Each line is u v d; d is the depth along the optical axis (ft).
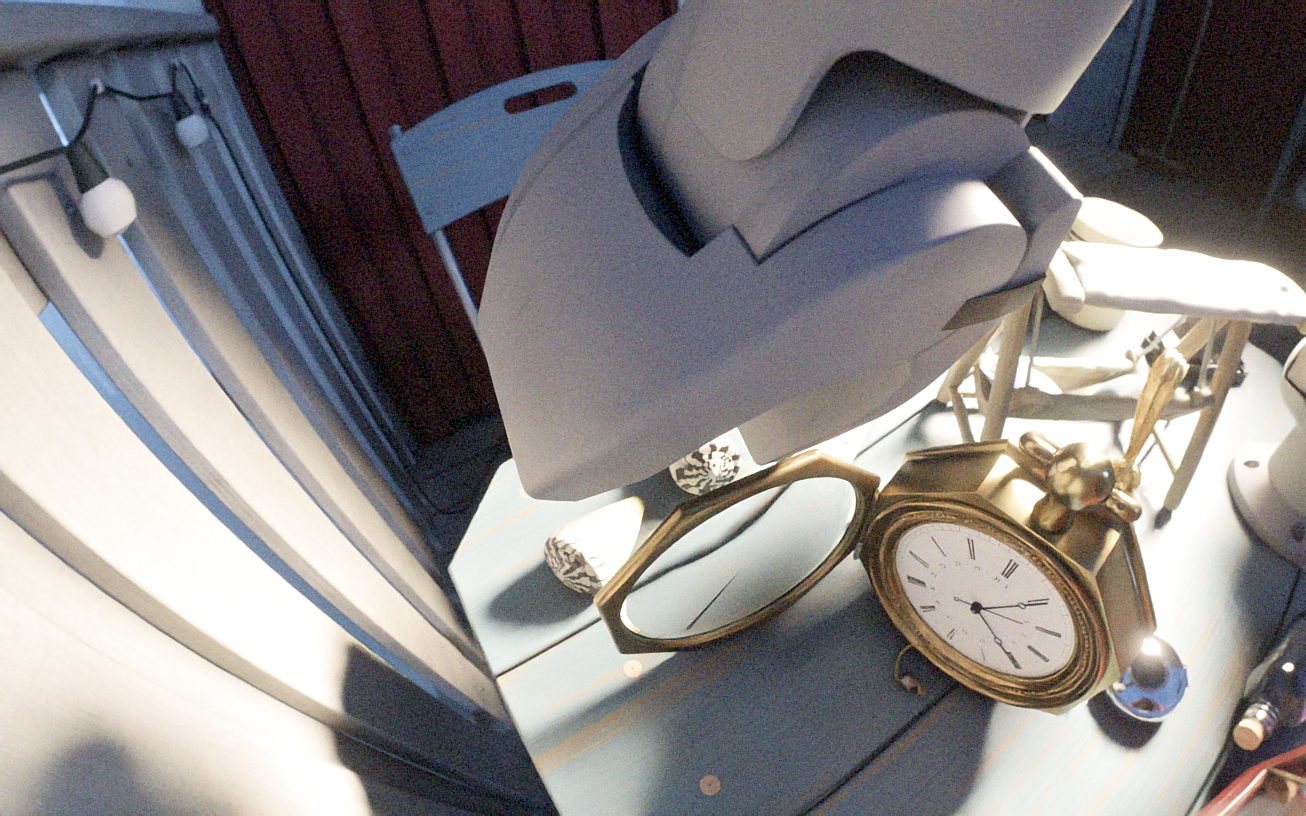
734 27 0.235
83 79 0.839
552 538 0.932
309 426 1.937
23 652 0.383
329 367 2.666
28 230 0.615
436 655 2.167
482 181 2.265
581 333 0.345
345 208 3.153
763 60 0.228
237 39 2.225
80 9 0.739
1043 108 0.211
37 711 0.365
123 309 0.881
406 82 2.936
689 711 0.807
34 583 0.490
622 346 0.319
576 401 0.347
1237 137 6.258
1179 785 0.556
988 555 0.601
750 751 0.750
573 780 0.745
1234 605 0.723
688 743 0.770
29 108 0.623
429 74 2.976
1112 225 1.275
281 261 2.469
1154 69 7.107
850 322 0.277
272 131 2.685
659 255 0.310
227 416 1.247
